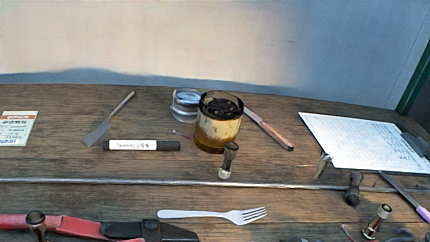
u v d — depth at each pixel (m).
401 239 0.506
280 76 0.980
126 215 0.509
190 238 0.467
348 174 0.643
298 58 0.940
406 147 0.749
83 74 0.931
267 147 0.675
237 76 0.973
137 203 0.529
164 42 0.886
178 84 0.980
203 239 0.491
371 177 0.646
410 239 0.508
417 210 0.581
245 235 0.504
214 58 0.929
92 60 0.904
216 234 0.500
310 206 0.564
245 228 0.514
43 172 0.559
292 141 0.703
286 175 0.617
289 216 0.542
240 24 0.862
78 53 0.886
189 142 0.658
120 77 0.949
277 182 0.600
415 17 0.846
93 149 0.615
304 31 0.882
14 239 0.458
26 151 0.594
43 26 0.822
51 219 0.456
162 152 0.627
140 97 0.769
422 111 1.063
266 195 0.572
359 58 0.944
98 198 0.529
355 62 0.953
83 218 0.497
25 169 0.561
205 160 0.623
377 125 0.808
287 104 0.826
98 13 0.815
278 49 0.918
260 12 0.841
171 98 0.779
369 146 0.725
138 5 0.810
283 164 0.642
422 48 0.917
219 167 0.613
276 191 0.582
